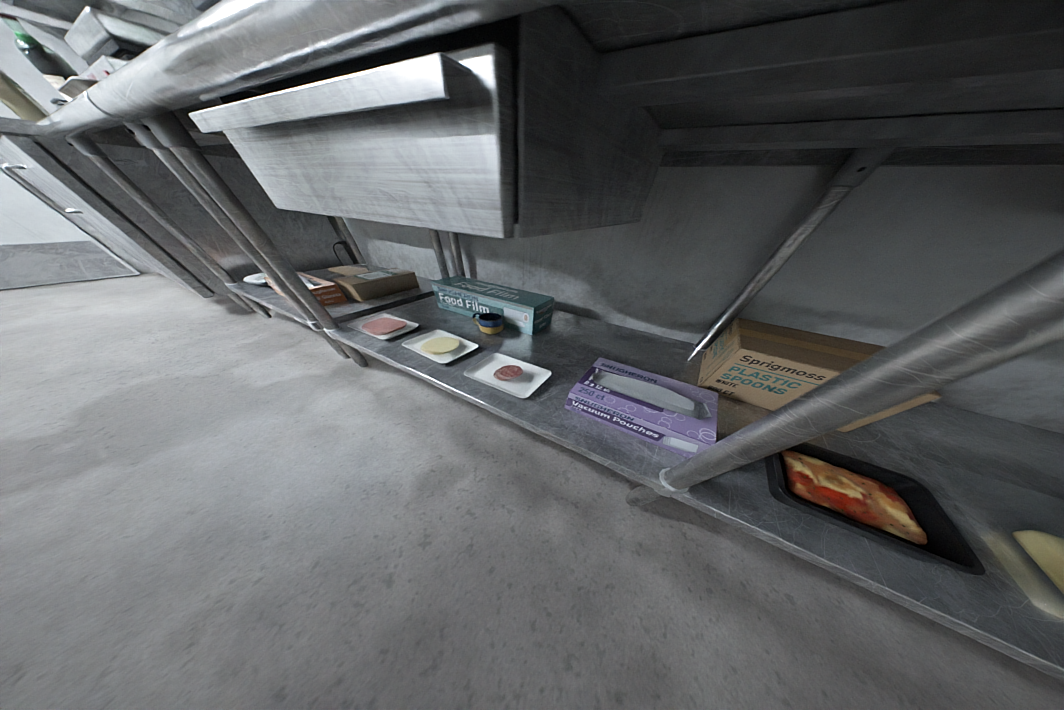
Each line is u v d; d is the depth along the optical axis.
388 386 0.915
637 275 0.842
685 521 0.571
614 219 0.447
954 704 0.372
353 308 0.993
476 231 0.251
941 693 0.380
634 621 0.430
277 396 0.845
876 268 0.567
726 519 0.400
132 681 0.355
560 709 0.352
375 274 1.123
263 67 0.214
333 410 0.804
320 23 0.162
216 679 0.360
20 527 0.501
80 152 0.828
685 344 0.869
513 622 0.422
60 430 0.694
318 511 0.552
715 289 0.756
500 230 0.237
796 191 0.545
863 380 0.182
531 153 0.209
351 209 0.325
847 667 0.398
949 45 0.149
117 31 0.571
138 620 0.404
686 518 0.577
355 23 0.155
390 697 0.354
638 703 0.360
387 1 0.138
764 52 0.179
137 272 1.793
